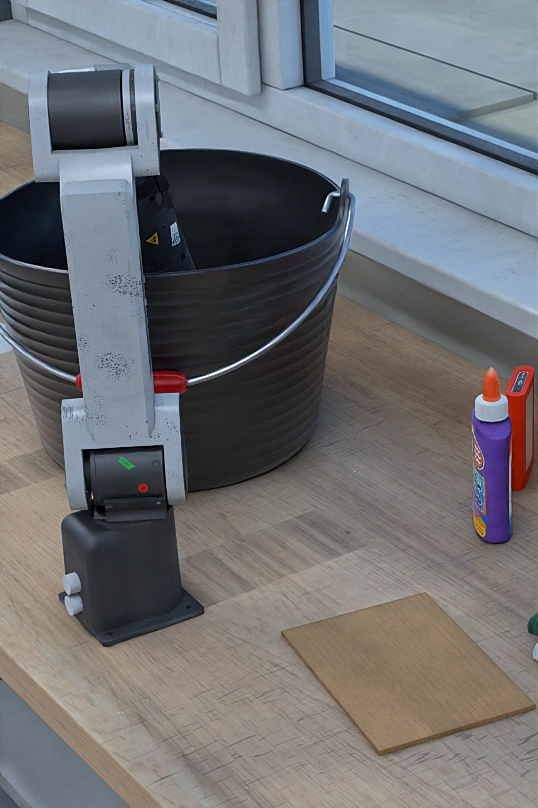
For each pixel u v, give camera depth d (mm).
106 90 1424
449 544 1670
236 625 1573
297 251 1682
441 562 1644
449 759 1398
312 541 1687
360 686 1479
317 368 1796
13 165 2633
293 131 2257
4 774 2088
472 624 1555
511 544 1664
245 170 1919
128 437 1521
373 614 1569
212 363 1696
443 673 1488
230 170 1926
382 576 1629
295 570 1645
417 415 1893
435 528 1696
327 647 1529
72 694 1497
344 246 1724
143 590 1567
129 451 1532
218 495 1770
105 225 1423
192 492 1778
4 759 2113
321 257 1719
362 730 1428
